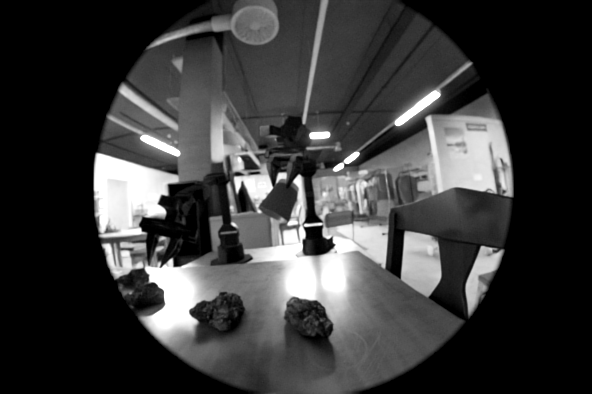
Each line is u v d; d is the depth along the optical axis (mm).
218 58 2193
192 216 1781
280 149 548
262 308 337
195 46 1965
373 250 3135
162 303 353
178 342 229
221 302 308
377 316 276
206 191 615
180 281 488
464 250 275
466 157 2884
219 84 2225
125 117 3951
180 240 457
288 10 2150
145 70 2675
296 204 6736
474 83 3831
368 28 2516
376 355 195
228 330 271
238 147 2838
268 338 250
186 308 339
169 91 3449
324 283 427
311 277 470
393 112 5164
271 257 916
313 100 4601
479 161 2904
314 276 475
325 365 191
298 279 465
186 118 1888
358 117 5841
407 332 225
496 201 219
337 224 2026
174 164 8971
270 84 3780
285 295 385
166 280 494
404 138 7348
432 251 2398
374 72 3229
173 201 415
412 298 309
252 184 7389
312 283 434
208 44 1978
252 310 332
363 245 3540
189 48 1958
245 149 3472
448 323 218
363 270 478
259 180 7428
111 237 1919
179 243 455
